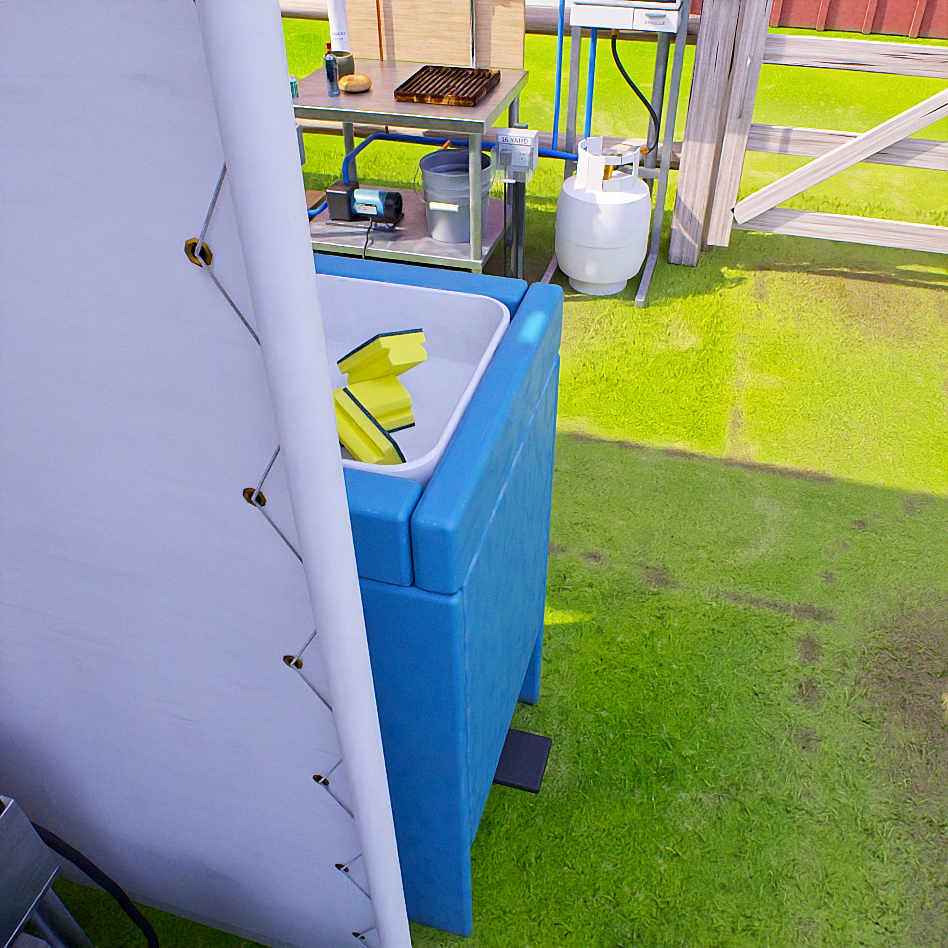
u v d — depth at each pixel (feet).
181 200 1.682
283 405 1.701
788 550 6.580
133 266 1.825
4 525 2.606
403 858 4.027
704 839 4.837
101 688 3.078
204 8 1.251
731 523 6.816
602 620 6.073
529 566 4.106
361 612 2.168
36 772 3.764
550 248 10.587
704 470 7.317
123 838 3.969
